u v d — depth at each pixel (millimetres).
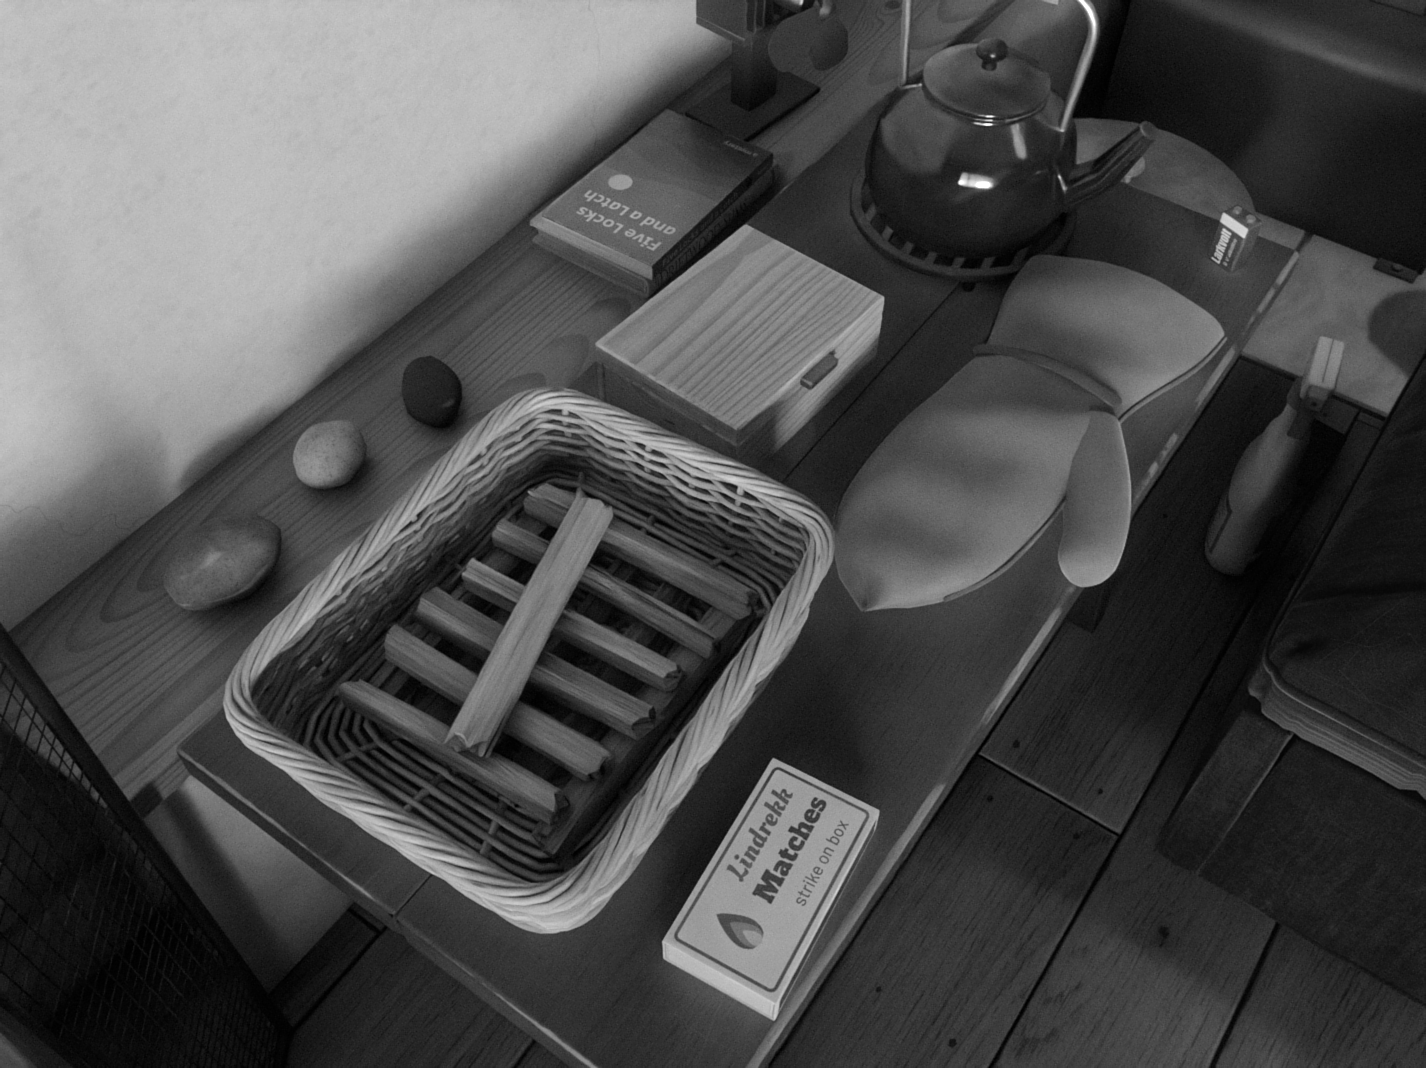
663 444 836
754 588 842
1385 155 1579
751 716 794
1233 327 1004
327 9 857
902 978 1113
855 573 837
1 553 843
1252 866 1070
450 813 744
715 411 864
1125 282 946
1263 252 1058
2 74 697
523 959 702
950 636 830
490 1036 1081
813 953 705
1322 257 1671
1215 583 1367
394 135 961
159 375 883
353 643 802
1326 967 1121
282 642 745
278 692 759
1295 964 1122
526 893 650
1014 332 944
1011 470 846
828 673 813
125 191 793
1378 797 934
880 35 1321
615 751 748
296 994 1101
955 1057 1073
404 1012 1092
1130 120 1746
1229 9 1585
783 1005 688
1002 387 894
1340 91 1562
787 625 755
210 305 891
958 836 1192
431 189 1023
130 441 889
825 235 1067
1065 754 1244
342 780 688
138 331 851
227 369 932
